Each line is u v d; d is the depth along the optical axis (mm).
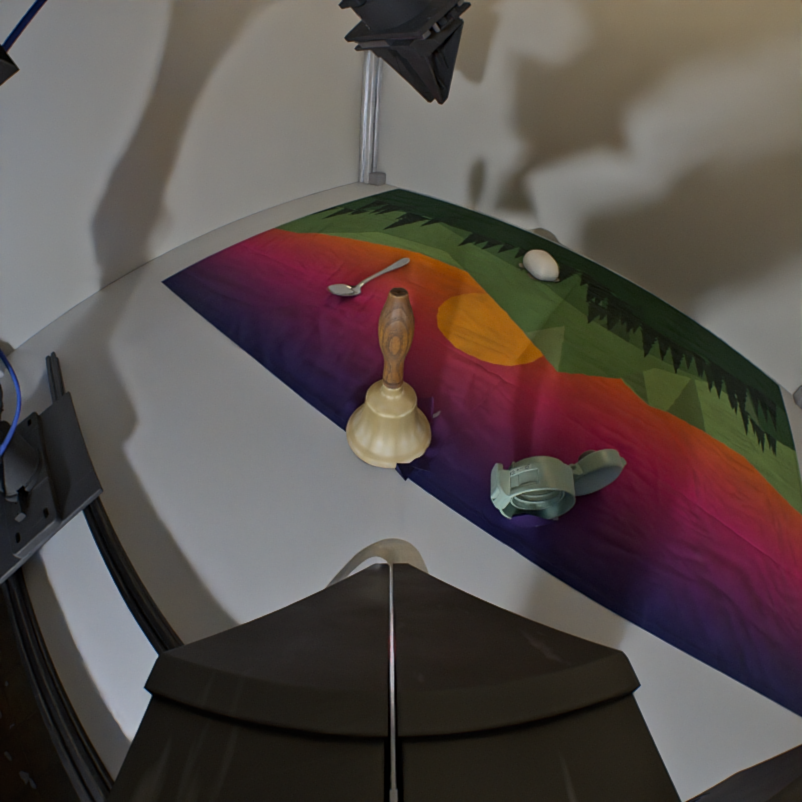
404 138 822
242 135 598
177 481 291
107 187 428
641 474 327
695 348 516
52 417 286
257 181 711
